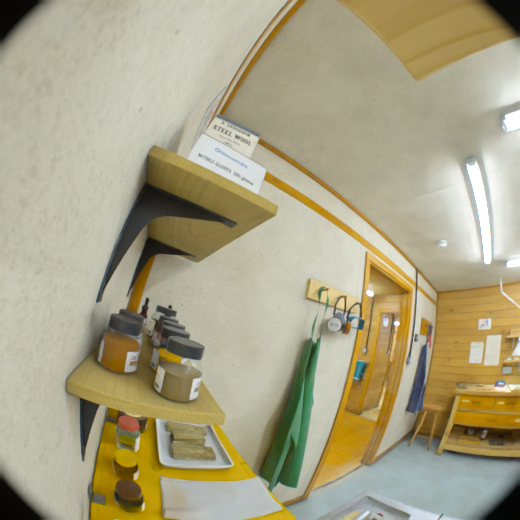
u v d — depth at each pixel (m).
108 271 0.239
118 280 0.340
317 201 1.190
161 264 0.706
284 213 1.040
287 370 0.908
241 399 0.768
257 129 0.957
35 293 0.071
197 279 0.769
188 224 0.404
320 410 0.977
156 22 0.053
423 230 1.324
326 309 0.997
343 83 0.592
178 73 0.141
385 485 0.819
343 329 1.004
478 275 1.587
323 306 1.084
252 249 0.913
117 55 0.052
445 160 0.708
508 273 1.246
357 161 0.981
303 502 0.757
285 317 0.948
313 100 0.716
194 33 0.100
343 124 0.791
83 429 0.159
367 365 3.119
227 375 0.761
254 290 0.887
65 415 0.110
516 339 1.071
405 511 0.137
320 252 1.131
